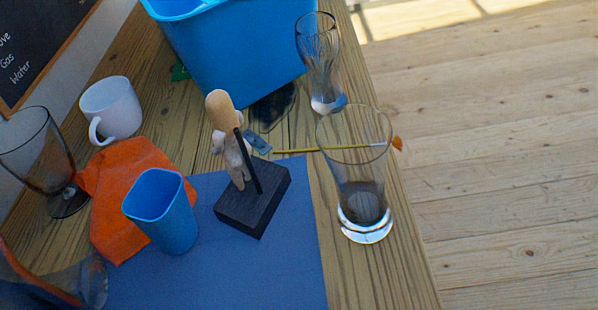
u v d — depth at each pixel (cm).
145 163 58.2
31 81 65.5
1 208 55.4
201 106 68.3
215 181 53.8
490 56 185.6
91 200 55.1
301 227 45.5
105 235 48.2
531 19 202.6
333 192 48.8
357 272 40.0
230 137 42.1
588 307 95.6
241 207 46.3
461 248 115.6
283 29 61.7
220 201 47.6
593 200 118.3
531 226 116.3
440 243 118.3
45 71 69.5
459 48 195.6
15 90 61.6
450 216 124.9
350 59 71.1
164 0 89.3
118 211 50.7
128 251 46.4
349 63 70.1
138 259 45.8
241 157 43.8
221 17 54.0
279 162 54.5
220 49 56.3
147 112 69.7
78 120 71.6
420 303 36.3
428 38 207.8
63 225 52.2
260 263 42.8
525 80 167.7
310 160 53.8
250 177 48.7
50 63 71.3
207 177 54.6
